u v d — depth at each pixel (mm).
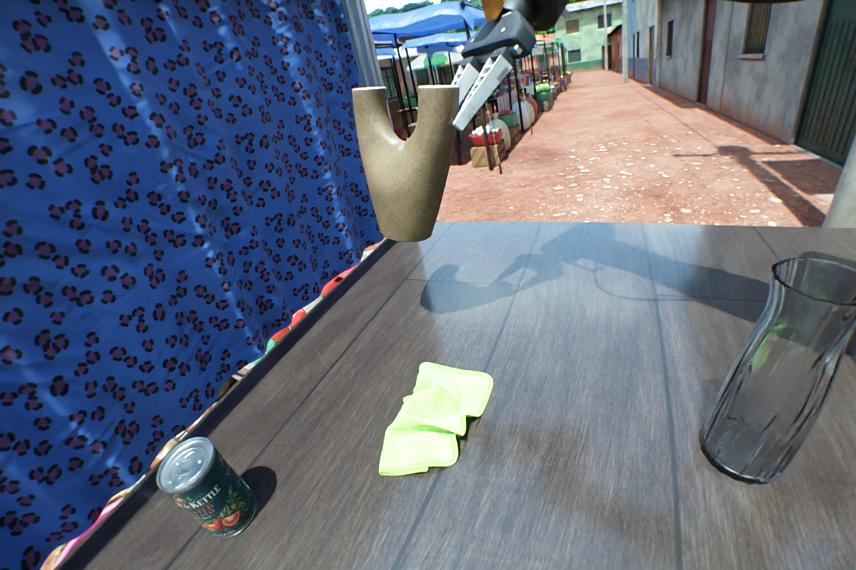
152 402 470
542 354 498
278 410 515
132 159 427
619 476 324
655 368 423
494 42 378
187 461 333
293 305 746
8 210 312
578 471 341
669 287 550
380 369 549
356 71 821
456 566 292
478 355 528
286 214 687
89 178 375
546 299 604
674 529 269
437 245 879
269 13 588
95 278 392
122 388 436
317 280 787
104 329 408
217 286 558
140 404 458
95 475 400
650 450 337
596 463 343
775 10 3558
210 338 568
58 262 357
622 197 3082
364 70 812
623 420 376
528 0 370
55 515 350
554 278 651
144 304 450
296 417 496
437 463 384
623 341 478
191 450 344
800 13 3090
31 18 303
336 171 798
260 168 624
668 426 353
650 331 480
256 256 632
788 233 595
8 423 317
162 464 330
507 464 370
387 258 878
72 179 358
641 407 383
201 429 508
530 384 458
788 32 3338
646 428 359
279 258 698
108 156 400
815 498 250
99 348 407
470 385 480
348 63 802
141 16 405
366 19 758
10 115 299
